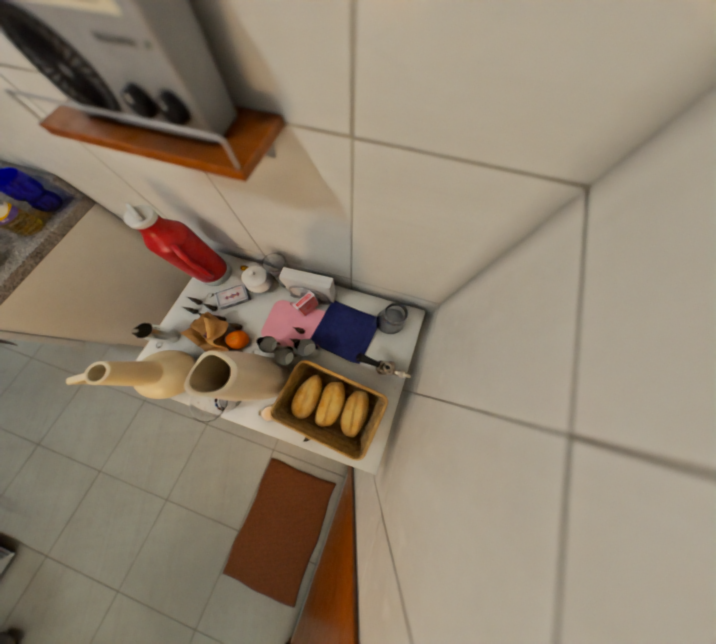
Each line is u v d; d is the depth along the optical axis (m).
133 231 0.822
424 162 0.264
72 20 0.172
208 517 1.135
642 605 0.104
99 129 0.258
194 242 0.555
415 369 0.627
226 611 1.021
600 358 0.161
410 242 0.411
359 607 0.409
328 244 0.508
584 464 0.147
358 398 0.557
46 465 1.215
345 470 1.189
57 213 0.650
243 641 0.990
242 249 0.693
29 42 0.198
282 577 1.051
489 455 0.233
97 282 0.774
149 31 0.164
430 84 0.197
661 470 0.113
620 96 0.170
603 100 0.175
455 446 0.298
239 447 1.230
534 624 0.142
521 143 0.217
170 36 0.174
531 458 0.185
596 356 0.164
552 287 0.232
